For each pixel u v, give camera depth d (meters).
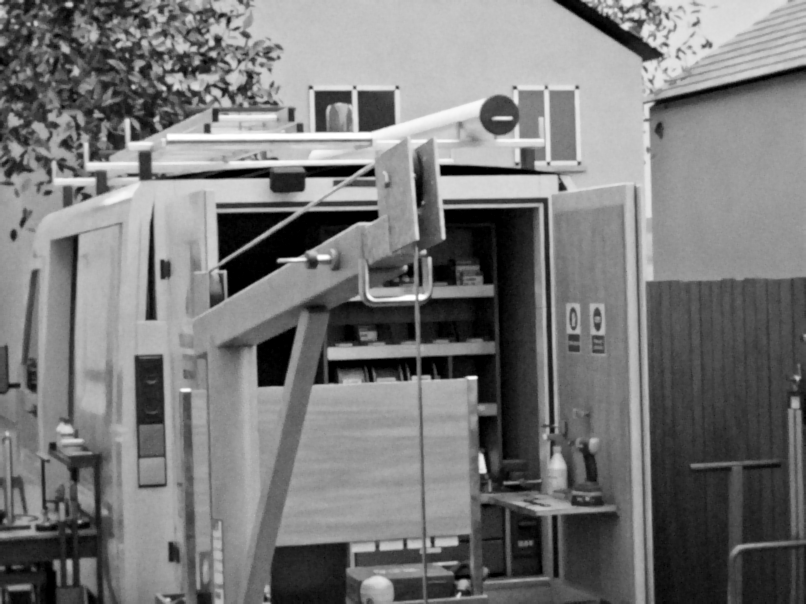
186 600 5.854
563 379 8.295
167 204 7.896
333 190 2.603
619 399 7.726
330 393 5.970
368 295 2.395
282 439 2.801
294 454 2.826
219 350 3.027
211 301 3.126
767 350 7.937
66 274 10.652
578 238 8.086
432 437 6.057
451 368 8.915
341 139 8.273
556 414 8.512
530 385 8.960
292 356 2.739
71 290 10.697
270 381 10.994
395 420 6.025
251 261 10.965
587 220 7.987
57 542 8.221
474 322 9.181
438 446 6.062
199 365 7.376
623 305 7.660
